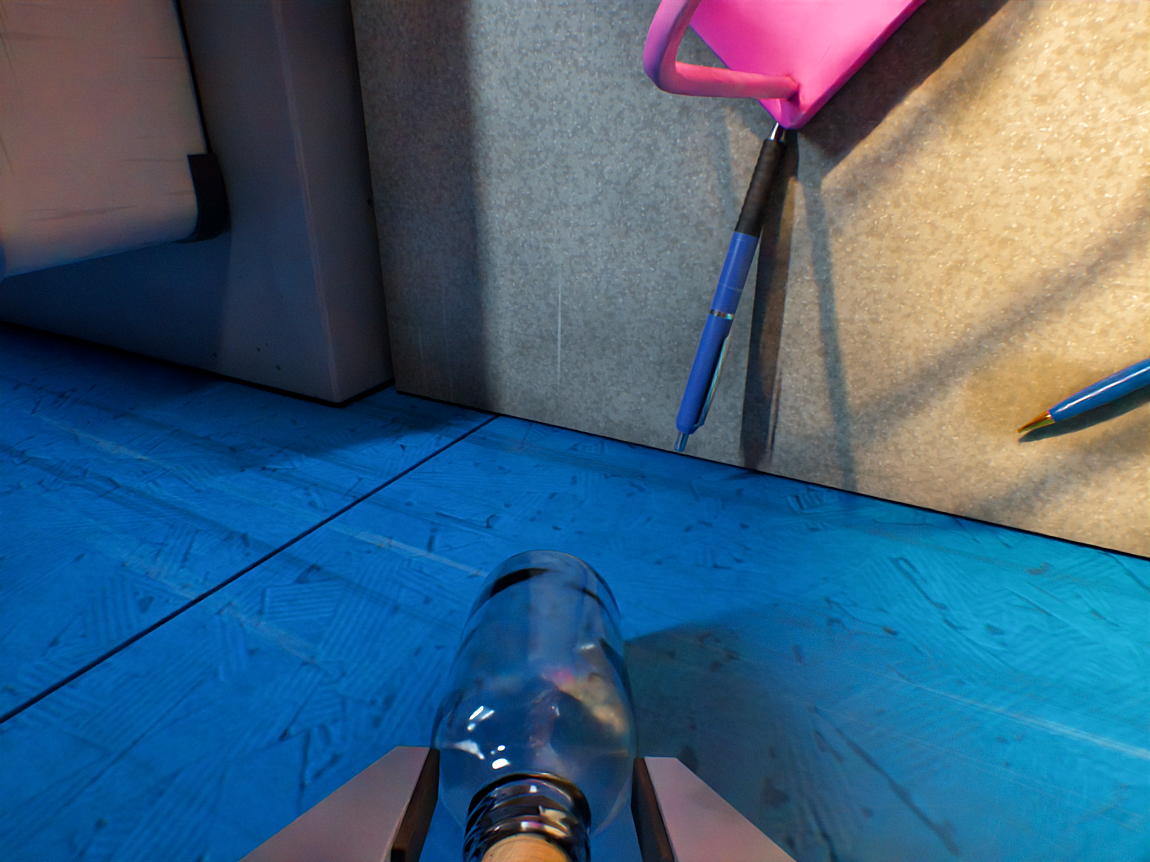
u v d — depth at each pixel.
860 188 0.256
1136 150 0.216
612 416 0.345
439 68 0.317
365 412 0.387
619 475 0.321
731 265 0.270
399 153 0.346
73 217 0.300
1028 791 0.173
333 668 0.212
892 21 0.217
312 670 0.211
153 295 0.430
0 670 0.210
